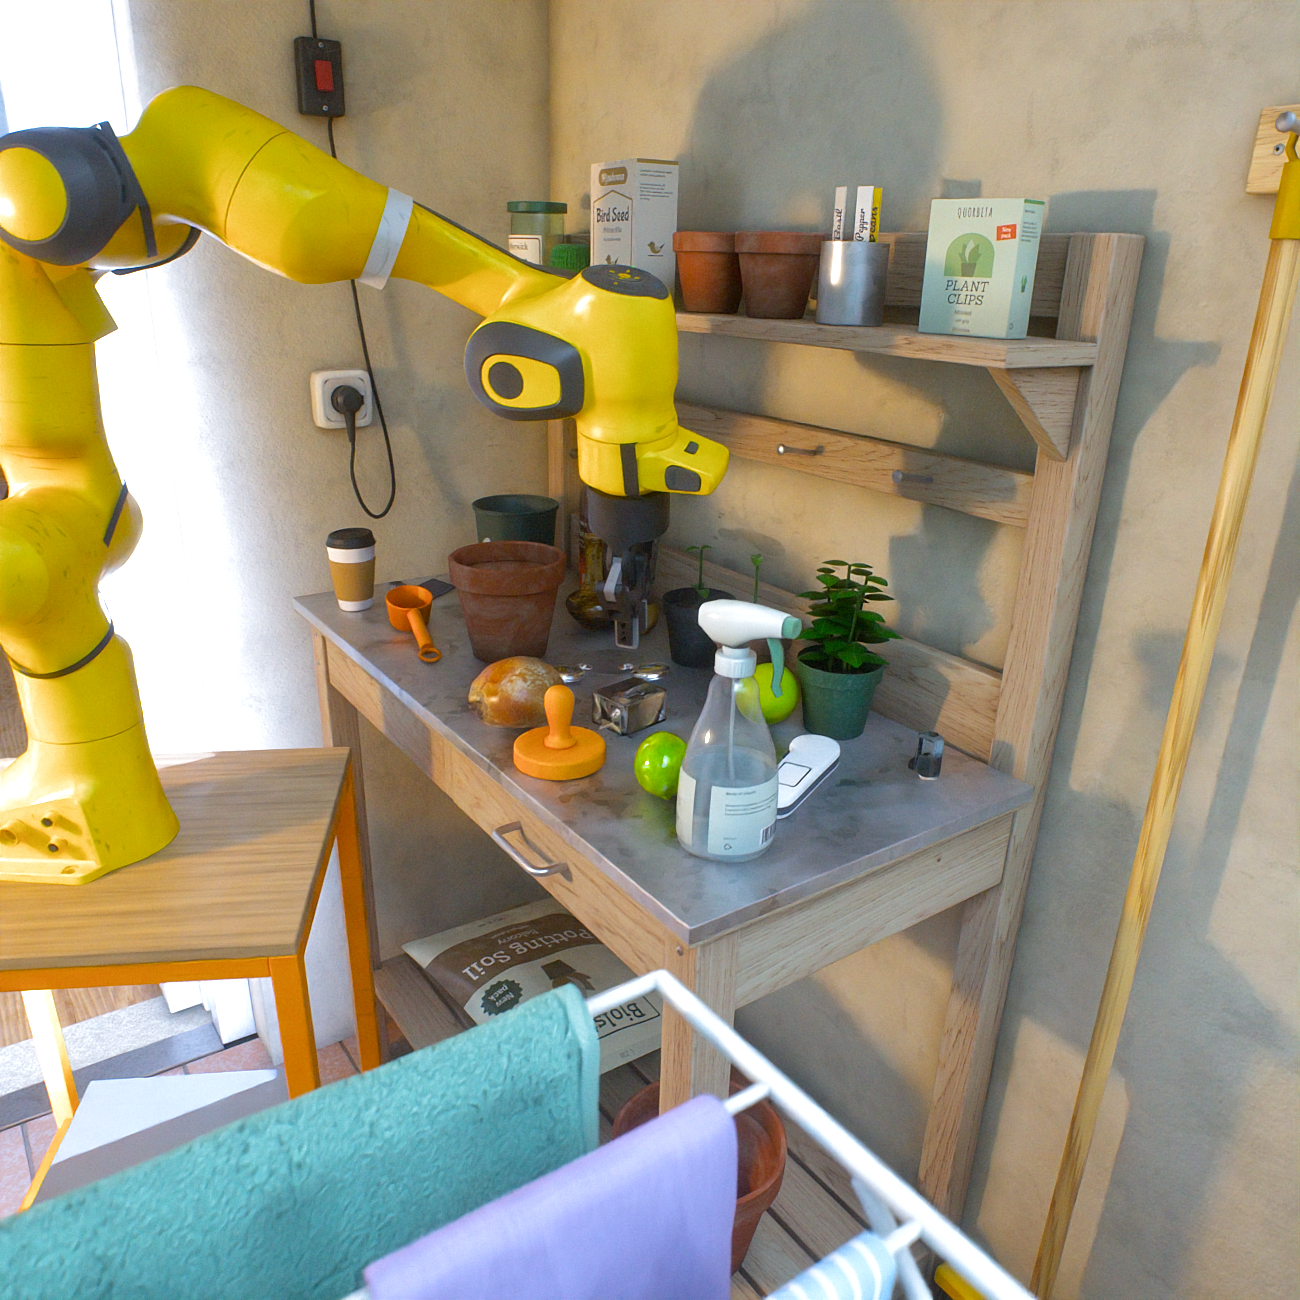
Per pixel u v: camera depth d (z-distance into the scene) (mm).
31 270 871
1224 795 893
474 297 952
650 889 820
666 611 1249
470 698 1097
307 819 1171
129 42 1225
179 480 1458
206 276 1338
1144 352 874
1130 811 972
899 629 1168
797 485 1257
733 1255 1165
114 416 1456
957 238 863
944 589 1104
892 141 1041
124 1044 1823
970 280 864
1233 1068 934
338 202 837
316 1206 376
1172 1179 1010
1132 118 841
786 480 1271
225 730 1550
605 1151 362
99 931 966
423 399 1564
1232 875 901
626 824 913
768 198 1200
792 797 931
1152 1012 994
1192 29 788
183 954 951
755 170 1208
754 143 1200
